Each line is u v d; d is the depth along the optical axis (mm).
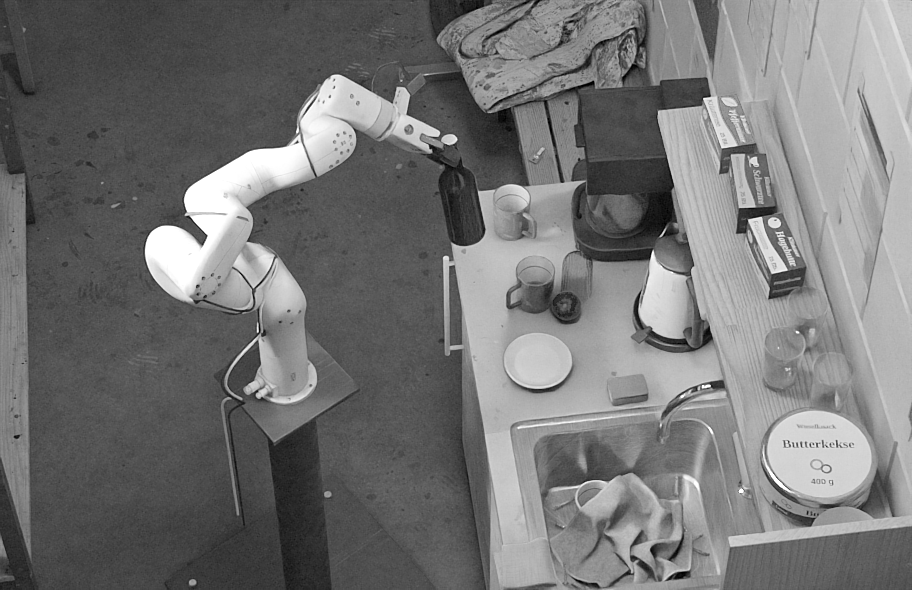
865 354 3830
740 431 3820
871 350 3789
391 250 5929
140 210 6023
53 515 5425
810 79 4013
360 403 5622
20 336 5512
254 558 5328
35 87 6309
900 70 3442
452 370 5683
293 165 4119
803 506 3664
